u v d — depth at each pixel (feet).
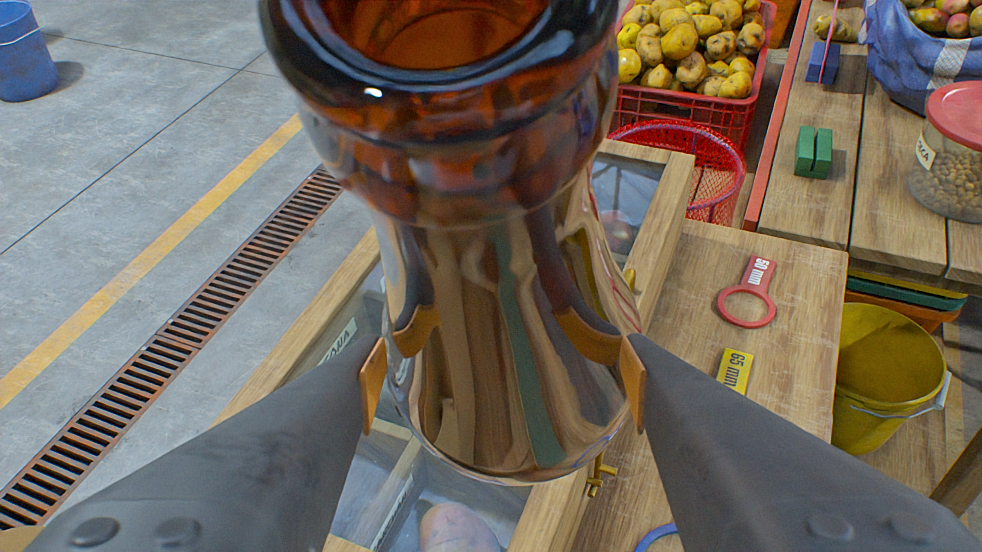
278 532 0.272
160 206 7.719
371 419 0.433
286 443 0.317
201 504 0.263
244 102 9.208
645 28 5.285
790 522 0.252
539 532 1.684
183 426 5.667
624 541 2.058
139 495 0.269
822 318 2.626
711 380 0.389
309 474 0.314
